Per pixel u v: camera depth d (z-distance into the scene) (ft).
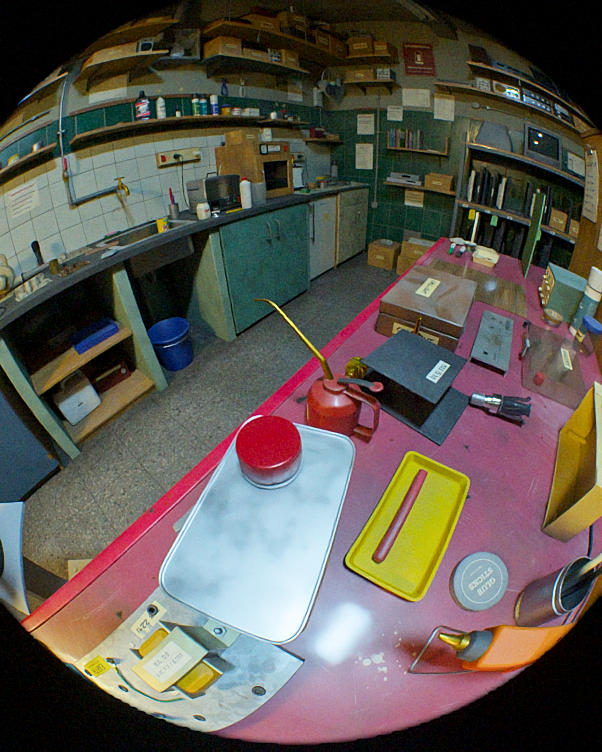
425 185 7.802
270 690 0.447
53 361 4.018
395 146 7.781
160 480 3.968
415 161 8.109
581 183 3.935
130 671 0.411
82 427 4.479
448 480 1.035
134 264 4.283
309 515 0.402
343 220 9.001
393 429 1.268
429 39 4.549
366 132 8.394
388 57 5.528
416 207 9.075
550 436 1.132
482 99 5.349
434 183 7.585
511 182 6.559
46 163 3.150
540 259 6.247
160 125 4.656
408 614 0.674
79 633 0.511
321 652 0.603
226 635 0.585
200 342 6.738
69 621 0.538
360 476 1.097
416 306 1.640
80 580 0.705
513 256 6.728
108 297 4.565
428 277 1.984
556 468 0.980
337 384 1.144
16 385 2.995
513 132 5.469
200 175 6.102
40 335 4.473
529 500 0.908
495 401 1.234
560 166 4.332
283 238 6.699
